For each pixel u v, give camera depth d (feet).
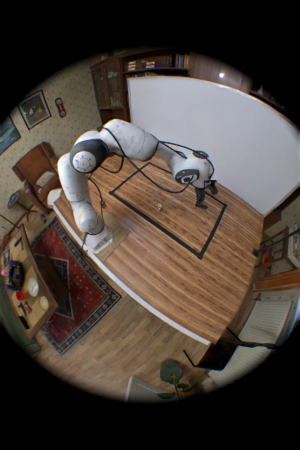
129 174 3.832
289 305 1.597
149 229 2.913
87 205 1.722
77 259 4.789
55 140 5.168
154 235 2.842
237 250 2.617
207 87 1.537
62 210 3.209
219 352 1.963
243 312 3.533
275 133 1.301
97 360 2.691
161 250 2.676
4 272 2.050
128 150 1.074
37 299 2.274
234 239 2.759
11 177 3.906
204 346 3.029
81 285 4.272
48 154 4.892
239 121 1.792
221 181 3.590
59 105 3.629
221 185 3.666
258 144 1.867
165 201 3.296
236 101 1.418
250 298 3.792
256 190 2.803
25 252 2.935
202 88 1.631
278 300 2.408
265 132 1.496
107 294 4.172
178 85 1.867
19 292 2.089
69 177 1.132
